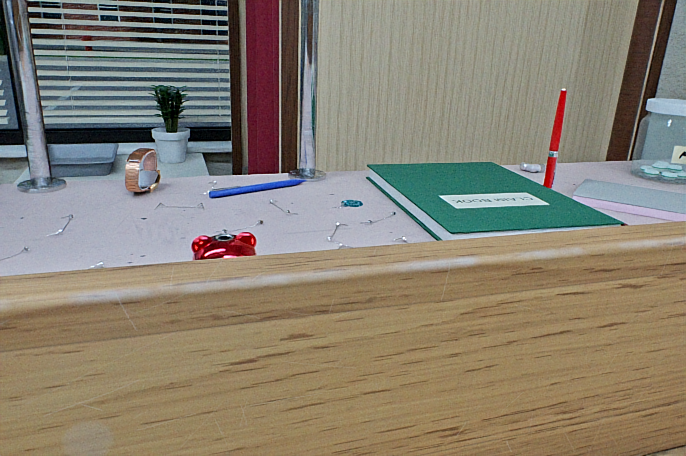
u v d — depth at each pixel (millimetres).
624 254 188
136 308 142
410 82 1230
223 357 155
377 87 1211
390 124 1249
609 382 208
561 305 187
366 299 162
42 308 135
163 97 1880
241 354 156
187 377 153
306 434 173
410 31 1191
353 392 173
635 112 1196
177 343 149
